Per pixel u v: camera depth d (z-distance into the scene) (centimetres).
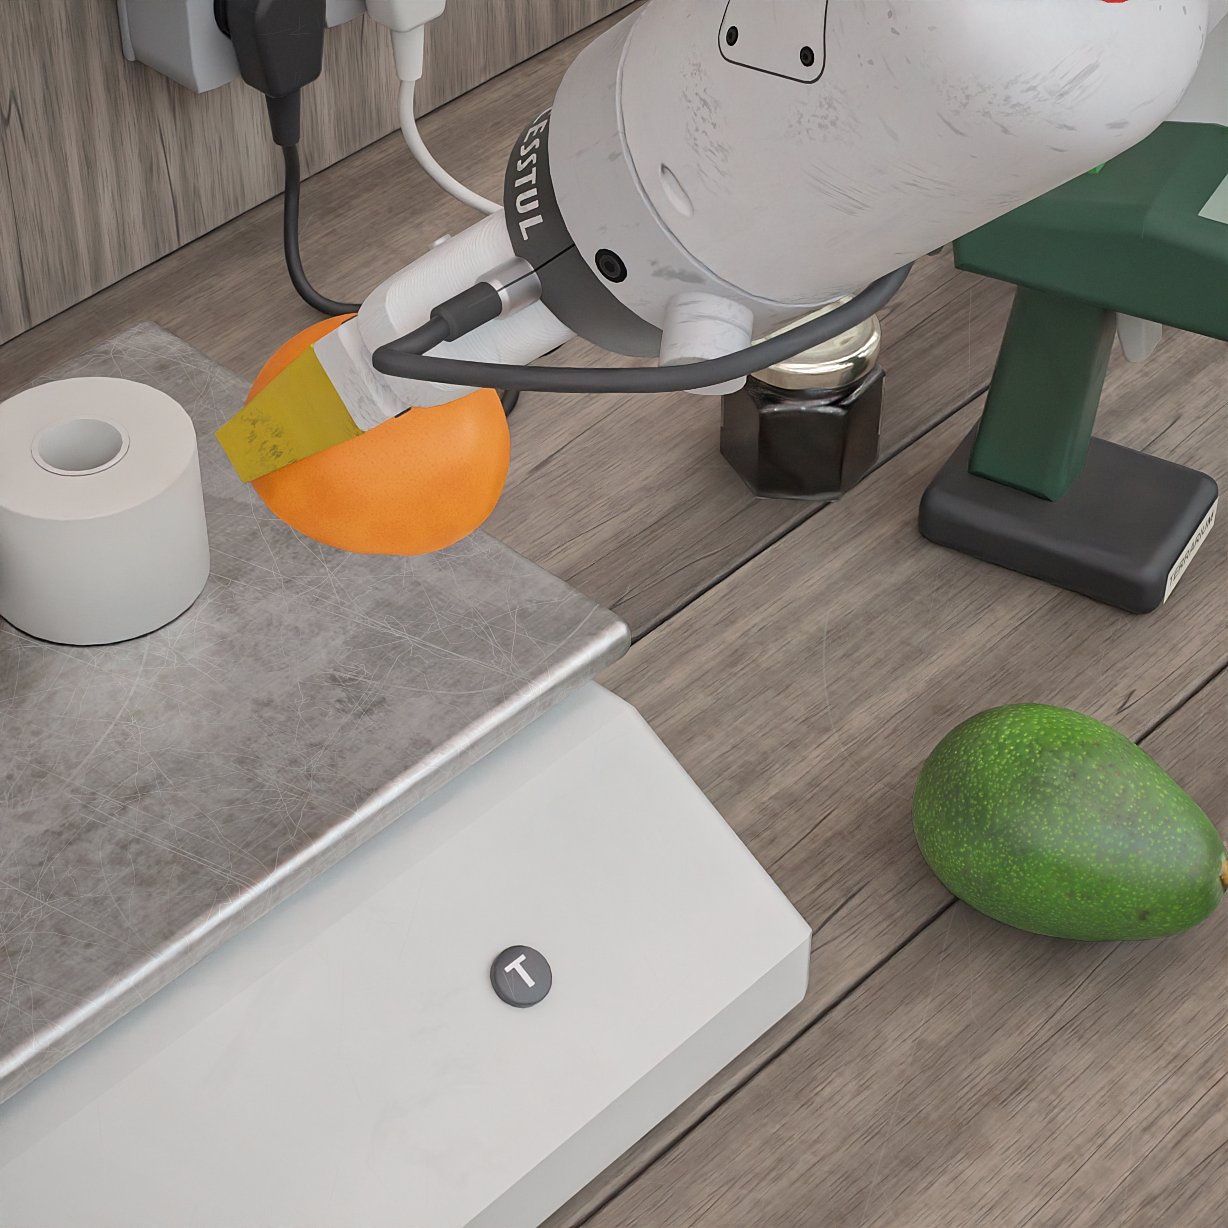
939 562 106.5
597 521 108.2
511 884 84.5
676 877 86.7
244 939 81.4
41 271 115.5
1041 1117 87.6
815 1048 89.5
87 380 89.0
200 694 85.9
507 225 64.9
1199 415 113.1
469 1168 80.5
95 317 117.5
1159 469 106.8
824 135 55.7
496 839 84.9
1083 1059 89.3
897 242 58.1
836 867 95.2
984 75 52.6
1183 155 96.3
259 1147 78.4
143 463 86.0
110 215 116.9
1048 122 53.2
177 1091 78.2
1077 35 52.9
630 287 62.0
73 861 80.9
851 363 105.3
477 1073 81.7
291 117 112.8
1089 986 91.5
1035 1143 86.9
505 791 85.8
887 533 107.7
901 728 100.1
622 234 61.0
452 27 127.1
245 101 119.6
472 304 63.6
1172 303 95.0
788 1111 87.7
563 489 109.5
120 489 85.1
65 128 112.9
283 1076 79.5
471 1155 80.6
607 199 60.9
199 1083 78.5
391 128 127.2
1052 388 102.0
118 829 81.8
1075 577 104.3
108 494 84.9
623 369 60.5
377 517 75.2
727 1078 88.7
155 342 98.8
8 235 113.3
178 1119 77.9
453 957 82.9
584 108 61.3
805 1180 85.8
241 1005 79.8
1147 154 96.9
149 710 85.4
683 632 103.6
